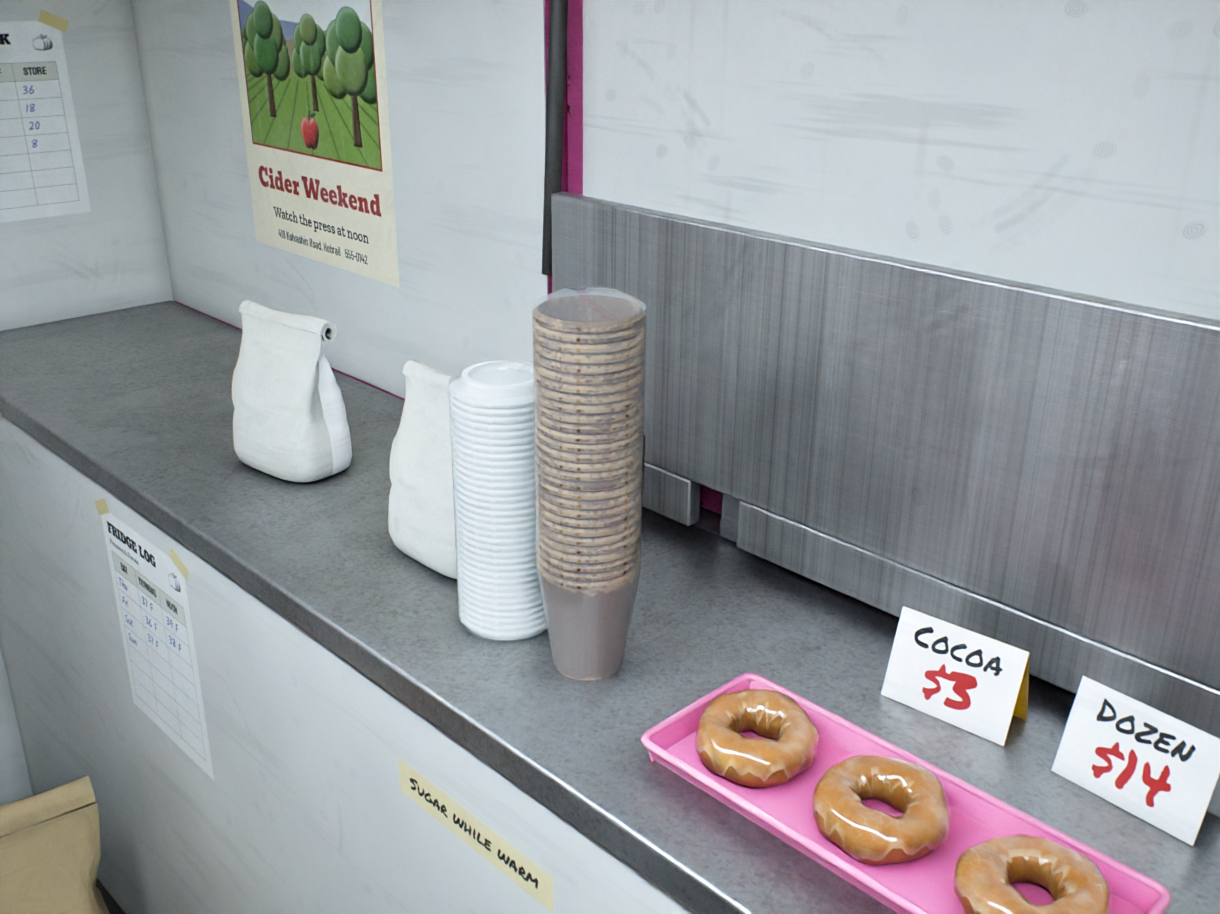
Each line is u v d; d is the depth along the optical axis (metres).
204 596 1.234
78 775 1.800
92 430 1.424
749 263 1.011
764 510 1.078
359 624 1.012
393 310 1.502
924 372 0.914
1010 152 0.884
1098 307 0.802
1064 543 0.867
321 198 1.554
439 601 1.049
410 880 1.056
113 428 1.431
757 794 0.802
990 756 0.850
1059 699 0.918
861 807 0.747
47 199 1.795
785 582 1.087
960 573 0.940
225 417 1.469
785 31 0.998
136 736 1.535
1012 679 0.856
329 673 1.064
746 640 0.993
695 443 1.117
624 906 0.819
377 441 1.400
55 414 1.473
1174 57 0.786
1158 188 0.815
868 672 0.950
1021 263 0.901
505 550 0.952
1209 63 0.772
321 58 1.467
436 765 0.963
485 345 1.380
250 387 1.283
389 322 1.517
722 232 1.024
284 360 1.261
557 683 0.931
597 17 1.149
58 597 1.624
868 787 0.780
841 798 0.753
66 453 1.403
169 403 1.514
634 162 1.165
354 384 1.589
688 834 0.771
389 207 1.446
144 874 1.680
